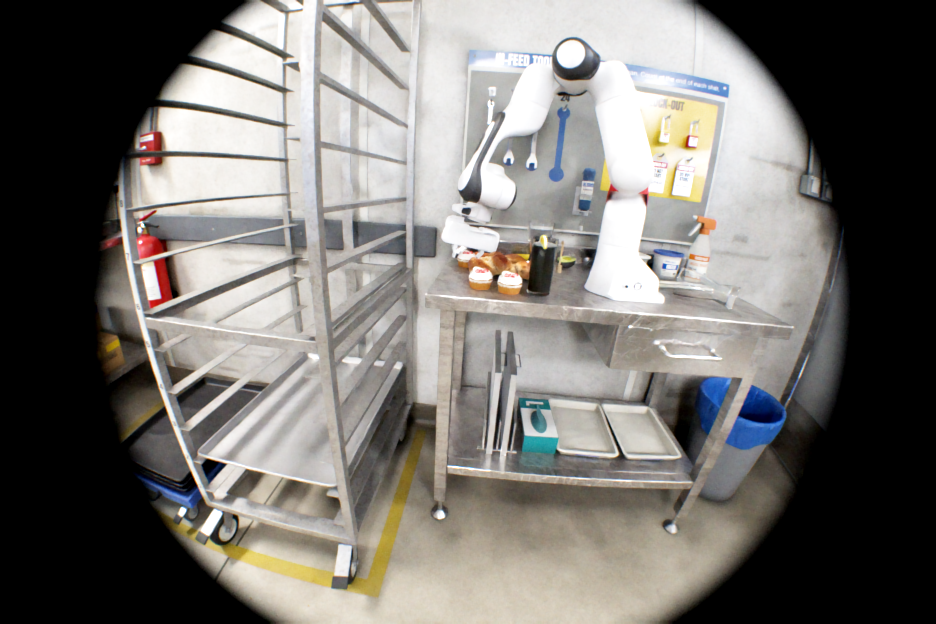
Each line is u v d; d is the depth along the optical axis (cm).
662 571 96.5
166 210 137.0
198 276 147.3
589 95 109.5
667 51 102.8
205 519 100.3
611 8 99.7
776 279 126.6
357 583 90.2
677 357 79.9
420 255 133.3
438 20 105.8
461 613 84.8
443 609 85.6
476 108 114.1
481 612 85.4
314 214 56.5
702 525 112.9
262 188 130.8
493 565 99.8
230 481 99.3
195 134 124.4
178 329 68.1
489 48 108.1
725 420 93.0
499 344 120.4
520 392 149.0
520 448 116.3
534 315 82.4
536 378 151.3
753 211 118.6
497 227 129.4
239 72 83.8
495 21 104.8
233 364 163.1
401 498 122.1
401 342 139.6
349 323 75.0
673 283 108.6
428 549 103.6
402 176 125.6
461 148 120.6
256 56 112.7
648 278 88.2
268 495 115.7
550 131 114.8
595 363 146.4
